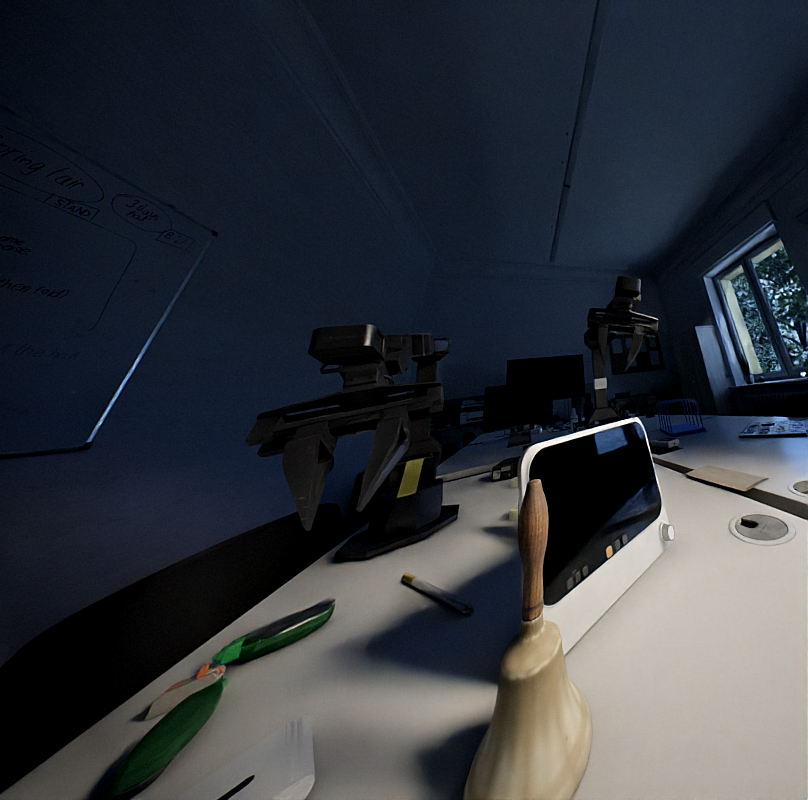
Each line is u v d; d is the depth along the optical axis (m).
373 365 0.277
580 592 0.259
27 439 0.794
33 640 0.244
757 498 0.487
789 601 0.249
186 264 1.164
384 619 0.308
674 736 0.165
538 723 0.158
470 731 0.184
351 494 2.349
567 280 5.105
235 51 1.367
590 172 3.019
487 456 1.279
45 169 0.818
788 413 1.218
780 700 0.175
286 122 1.664
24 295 0.787
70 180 0.864
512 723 0.157
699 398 3.962
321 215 1.961
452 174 2.783
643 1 1.763
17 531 0.790
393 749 0.181
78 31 0.887
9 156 0.761
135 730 0.222
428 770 0.167
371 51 1.799
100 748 0.212
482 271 4.507
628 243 4.552
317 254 1.928
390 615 0.313
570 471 0.308
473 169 2.763
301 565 0.504
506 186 3.032
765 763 0.148
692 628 0.236
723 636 0.225
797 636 0.215
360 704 0.215
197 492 1.230
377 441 0.252
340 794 0.162
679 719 0.173
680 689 0.190
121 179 0.971
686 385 4.279
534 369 3.787
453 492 0.817
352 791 0.163
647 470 0.395
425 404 0.300
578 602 0.254
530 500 0.214
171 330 1.132
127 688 0.274
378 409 0.278
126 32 0.994
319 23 1.644
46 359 0.824
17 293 0.776
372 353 0.267
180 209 1.156
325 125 1.975
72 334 0.871
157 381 1.090
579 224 3.872
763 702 0.175
